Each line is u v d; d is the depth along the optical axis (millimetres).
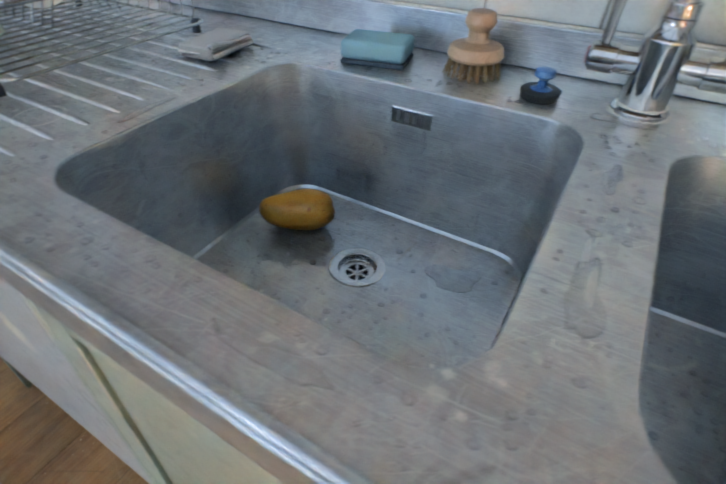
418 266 622
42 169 422
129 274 314
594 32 572
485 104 543
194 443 491
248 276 606
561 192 505
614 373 254
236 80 601
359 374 253
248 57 672
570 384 249
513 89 577
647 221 363
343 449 220
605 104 542
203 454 498
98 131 483
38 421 1155
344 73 625
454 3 648
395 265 624
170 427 514
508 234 615
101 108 529
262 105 656
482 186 600
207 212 626
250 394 243
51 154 444
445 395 243
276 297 577
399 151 642
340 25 758
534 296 299
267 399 241
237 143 636
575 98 556
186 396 251
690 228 491
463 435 226
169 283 307
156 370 257
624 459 217
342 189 740
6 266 323
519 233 600
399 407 238
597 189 399
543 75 528
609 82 593
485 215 620
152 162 525
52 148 454
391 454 219
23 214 368
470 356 509
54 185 401
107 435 828
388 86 599
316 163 741
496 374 253
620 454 219
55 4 793
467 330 537
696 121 506
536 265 322
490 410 236
